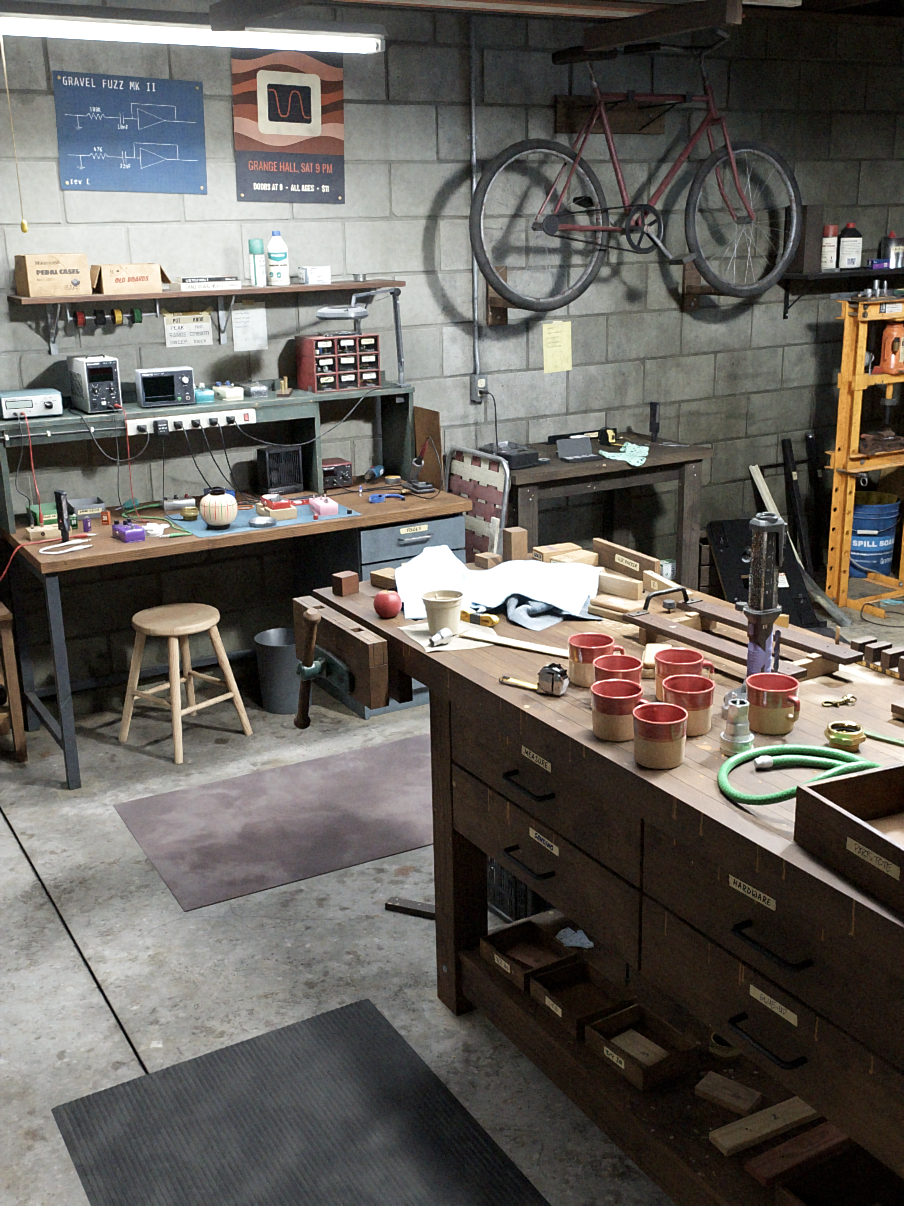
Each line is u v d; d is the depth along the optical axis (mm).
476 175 5013
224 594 4909
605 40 3961
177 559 4781
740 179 5655
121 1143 2546
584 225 4870
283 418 4577
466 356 5185
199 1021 2921
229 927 3301
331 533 4622
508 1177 2430
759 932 1929
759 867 1819
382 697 2739
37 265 4117
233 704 4807
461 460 5109
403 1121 2583
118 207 4375
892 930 1617
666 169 5448
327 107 4649
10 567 4414
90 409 4255
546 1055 2606
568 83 5123
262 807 3957
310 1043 2832
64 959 3179
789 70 5643
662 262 5560
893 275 6253
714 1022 2063
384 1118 2594
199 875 3558
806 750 2097
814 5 5664
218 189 4528
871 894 1676
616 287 5467
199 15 3750
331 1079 2714
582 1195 2387
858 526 6183
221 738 4496
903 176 6128
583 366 5486
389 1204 2373
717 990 2042
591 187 4897
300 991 3023
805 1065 1888
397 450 4969
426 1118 2591
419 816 3875
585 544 5716
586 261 5360
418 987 3028
